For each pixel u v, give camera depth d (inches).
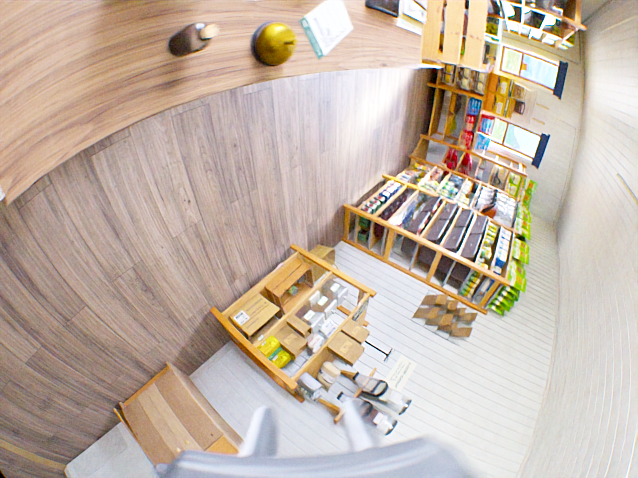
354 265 105.58
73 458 23.53
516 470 38.67
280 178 67.59
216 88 12.51
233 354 73.92
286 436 55.18
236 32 11.31
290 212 77.56
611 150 50.43
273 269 82.51
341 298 72.76
